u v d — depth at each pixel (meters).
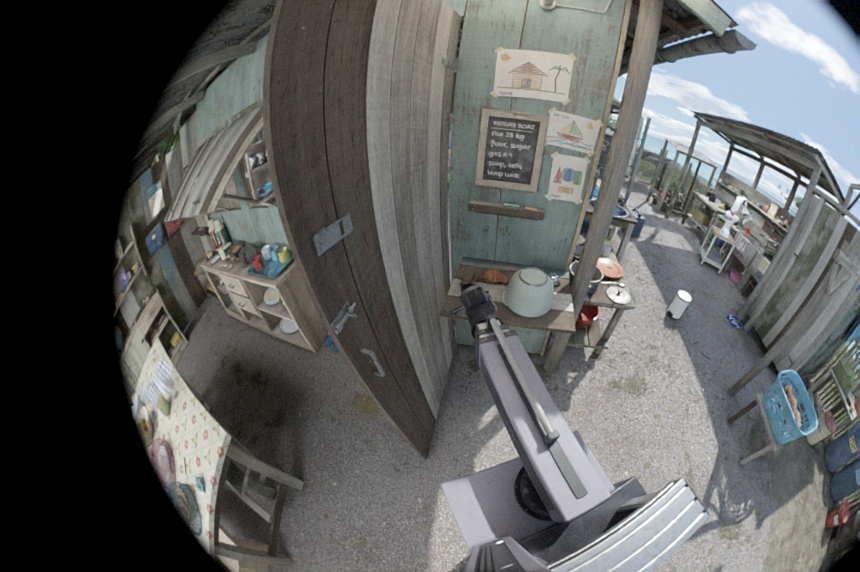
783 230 2.711
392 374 0.798
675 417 1.652
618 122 0.840
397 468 1.159
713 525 0.918
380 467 1.131
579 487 0.336
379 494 0.998
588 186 1.138
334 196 0.399
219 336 1.274
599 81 0.818
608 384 1.858
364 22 0.241
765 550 0.544
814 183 1.448
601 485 0.342
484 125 0.953
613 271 1.830
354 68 0.301
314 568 0.407
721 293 3.142
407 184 0.728
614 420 1.623
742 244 3.194
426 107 0.691
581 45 0.717
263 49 0.401
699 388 1.873
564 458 0.376
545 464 0.367
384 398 0.730
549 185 1.144
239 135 0.603
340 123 0.342
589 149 1.021
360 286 0.562
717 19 0.375
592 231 1.150
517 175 1.093
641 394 1.807
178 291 0.901
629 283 2.936
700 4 0.352
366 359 0.614
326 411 1.285
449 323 1.643
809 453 1.135
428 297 1.146
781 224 2.748
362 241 0.542
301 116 0.237
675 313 2.517
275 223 1.250
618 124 0.843
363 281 0.574
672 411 1.694
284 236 1.325
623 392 1.811
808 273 1.612
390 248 0.703
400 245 0.770
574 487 0.336
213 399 0.836
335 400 1.369
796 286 1.786
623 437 1.522
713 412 1.674
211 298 1.524
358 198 0.486
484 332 0.580
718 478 1.212
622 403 1.734
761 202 3.189
